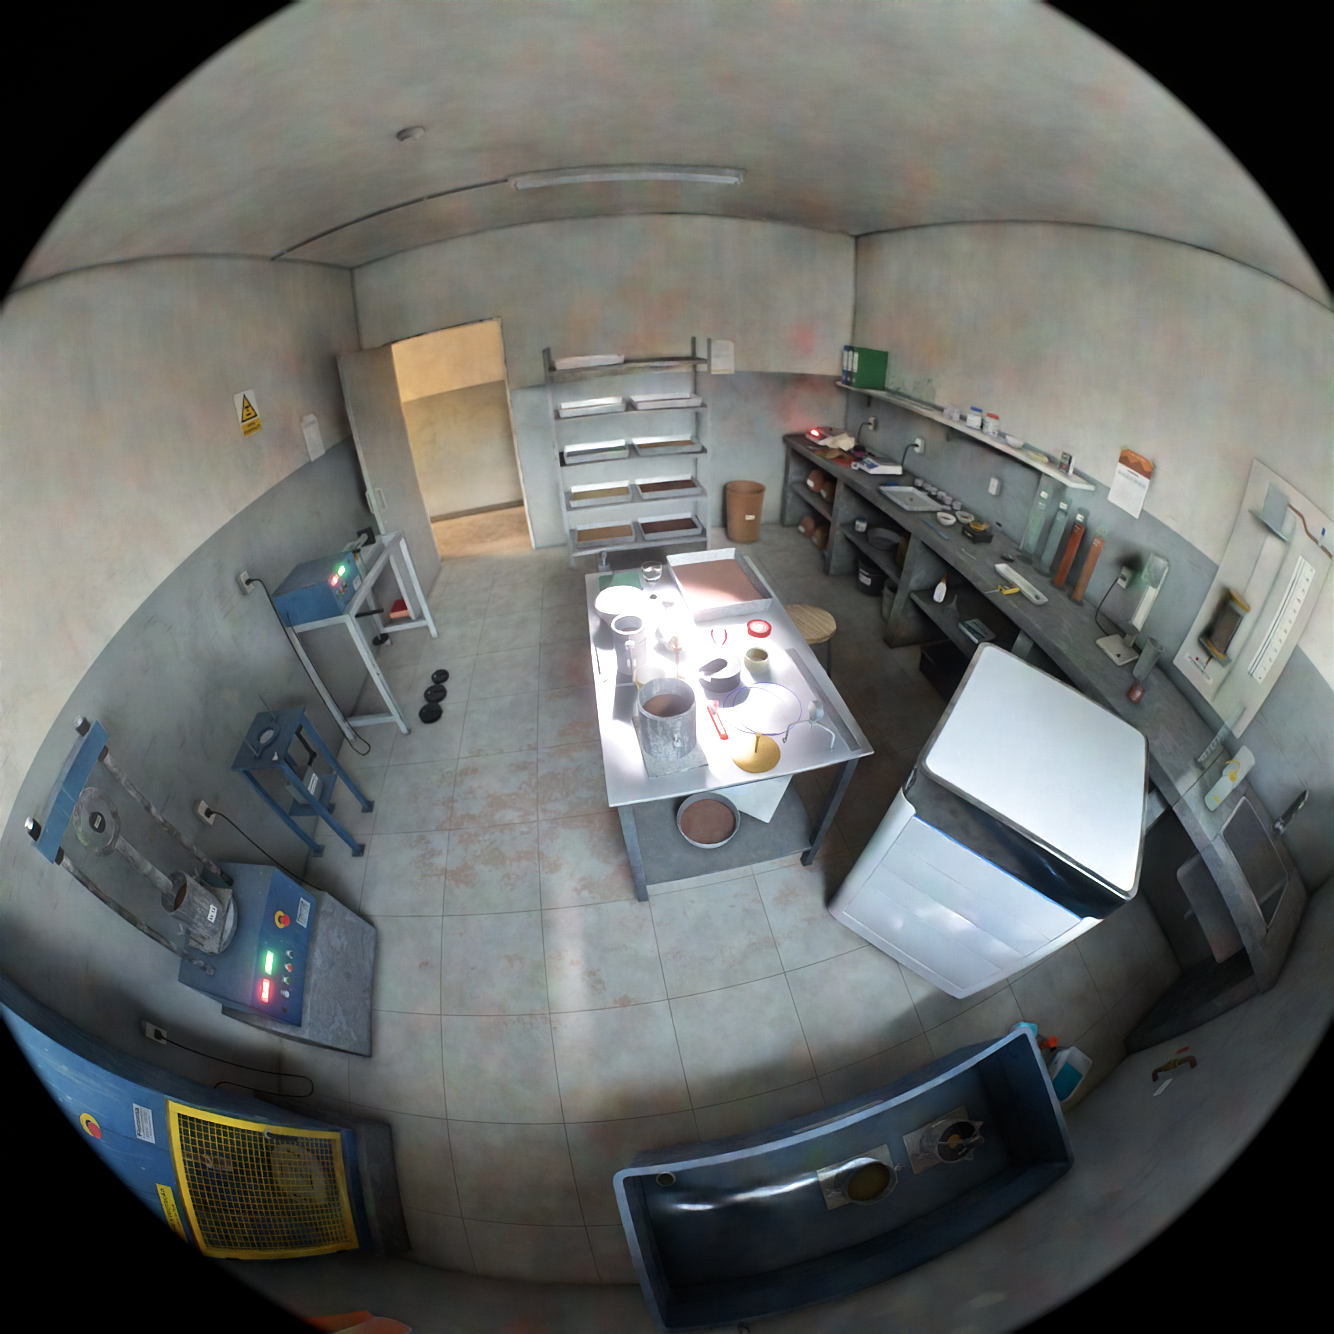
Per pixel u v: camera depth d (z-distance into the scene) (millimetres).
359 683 2755
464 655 3033
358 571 2122
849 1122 717
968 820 961
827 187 1675
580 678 2823
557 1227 687
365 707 2654
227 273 977
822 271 2948
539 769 2301
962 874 1040
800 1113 1051
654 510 4199
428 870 1835
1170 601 1274
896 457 3304
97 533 670
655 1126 1050
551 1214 732
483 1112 1040
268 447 1735
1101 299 1087
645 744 1330
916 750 2288
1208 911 680
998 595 1851
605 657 1710
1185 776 935
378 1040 1190
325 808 1708
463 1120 999
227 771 1361
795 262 2885
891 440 3307
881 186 1475
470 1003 1386
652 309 3044
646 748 1337
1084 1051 895
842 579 3641
